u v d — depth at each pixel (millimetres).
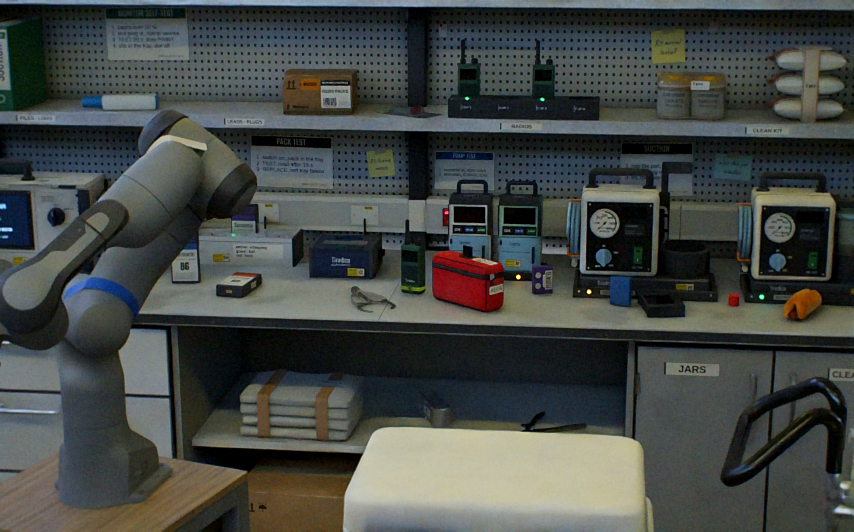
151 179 2424
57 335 2376
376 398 4258
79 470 2650
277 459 4143
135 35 4331
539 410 4159
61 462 2697
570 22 4171
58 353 2651
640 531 1810
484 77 4239
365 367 4442
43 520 2605
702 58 4151
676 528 3753
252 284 3917
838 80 3931
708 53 4146
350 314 3714
